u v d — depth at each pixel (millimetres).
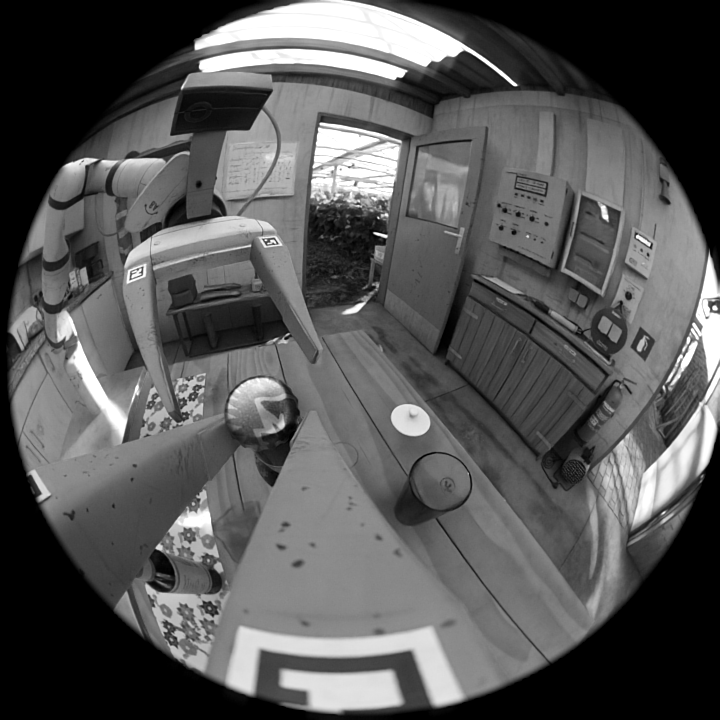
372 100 1158
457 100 1064
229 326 2019
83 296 623
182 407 432
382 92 1106
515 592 177
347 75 851
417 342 2228
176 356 1595
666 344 412
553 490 986
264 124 1027
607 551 424
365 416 513
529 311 1169
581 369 879
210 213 137
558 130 544
